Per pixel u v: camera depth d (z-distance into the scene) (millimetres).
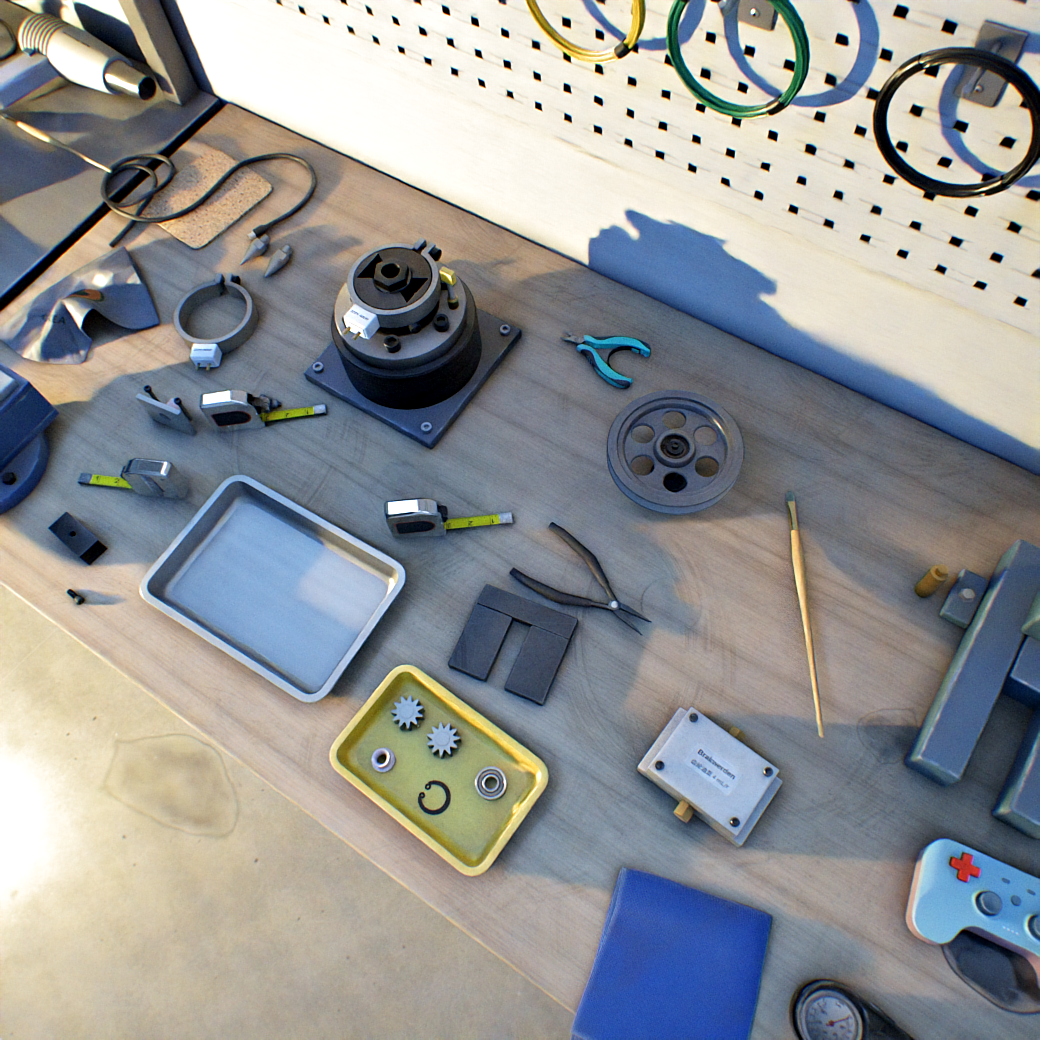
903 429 1077
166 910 1681
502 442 1105
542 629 981
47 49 1399
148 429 1147
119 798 1779
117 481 1108
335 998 1598
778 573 1006
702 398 1032
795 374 1122
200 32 1315
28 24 1411
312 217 1293
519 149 1117
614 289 1200
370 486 1089
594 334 1169
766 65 802
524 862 887
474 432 1114
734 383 1122
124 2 1274
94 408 1167
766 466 1067
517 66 975
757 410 1102
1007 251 810
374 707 948
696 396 1034
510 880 881
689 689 954
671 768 876
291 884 1687
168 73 1364
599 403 1121
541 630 981
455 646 992
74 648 1928
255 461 1115
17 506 1108
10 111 1439
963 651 917
